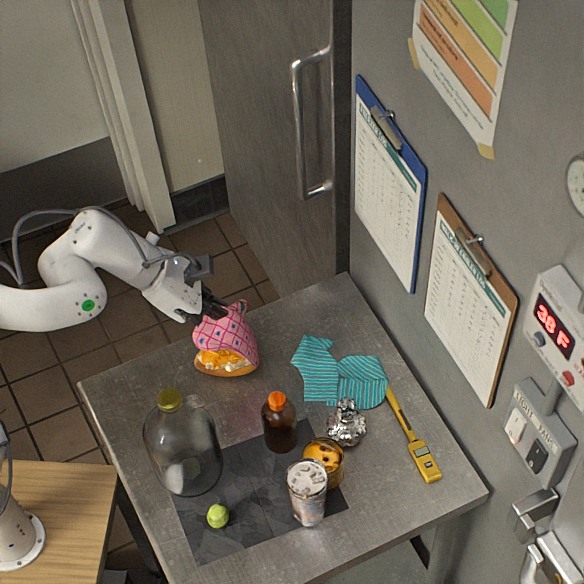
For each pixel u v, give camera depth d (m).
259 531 1.867
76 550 2.002
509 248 1.435
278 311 2.093
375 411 1.985
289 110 2.150
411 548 2.519
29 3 2.649
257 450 1.943
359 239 2.016
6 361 3.046
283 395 1.813
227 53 2.398
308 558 1.844
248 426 1.969
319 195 2.159
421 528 1.888
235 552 1.848
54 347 3.074
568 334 1.305
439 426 1.970
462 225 1.527
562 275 1.307
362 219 1.922
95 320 3.115
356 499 1.898
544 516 1.684
